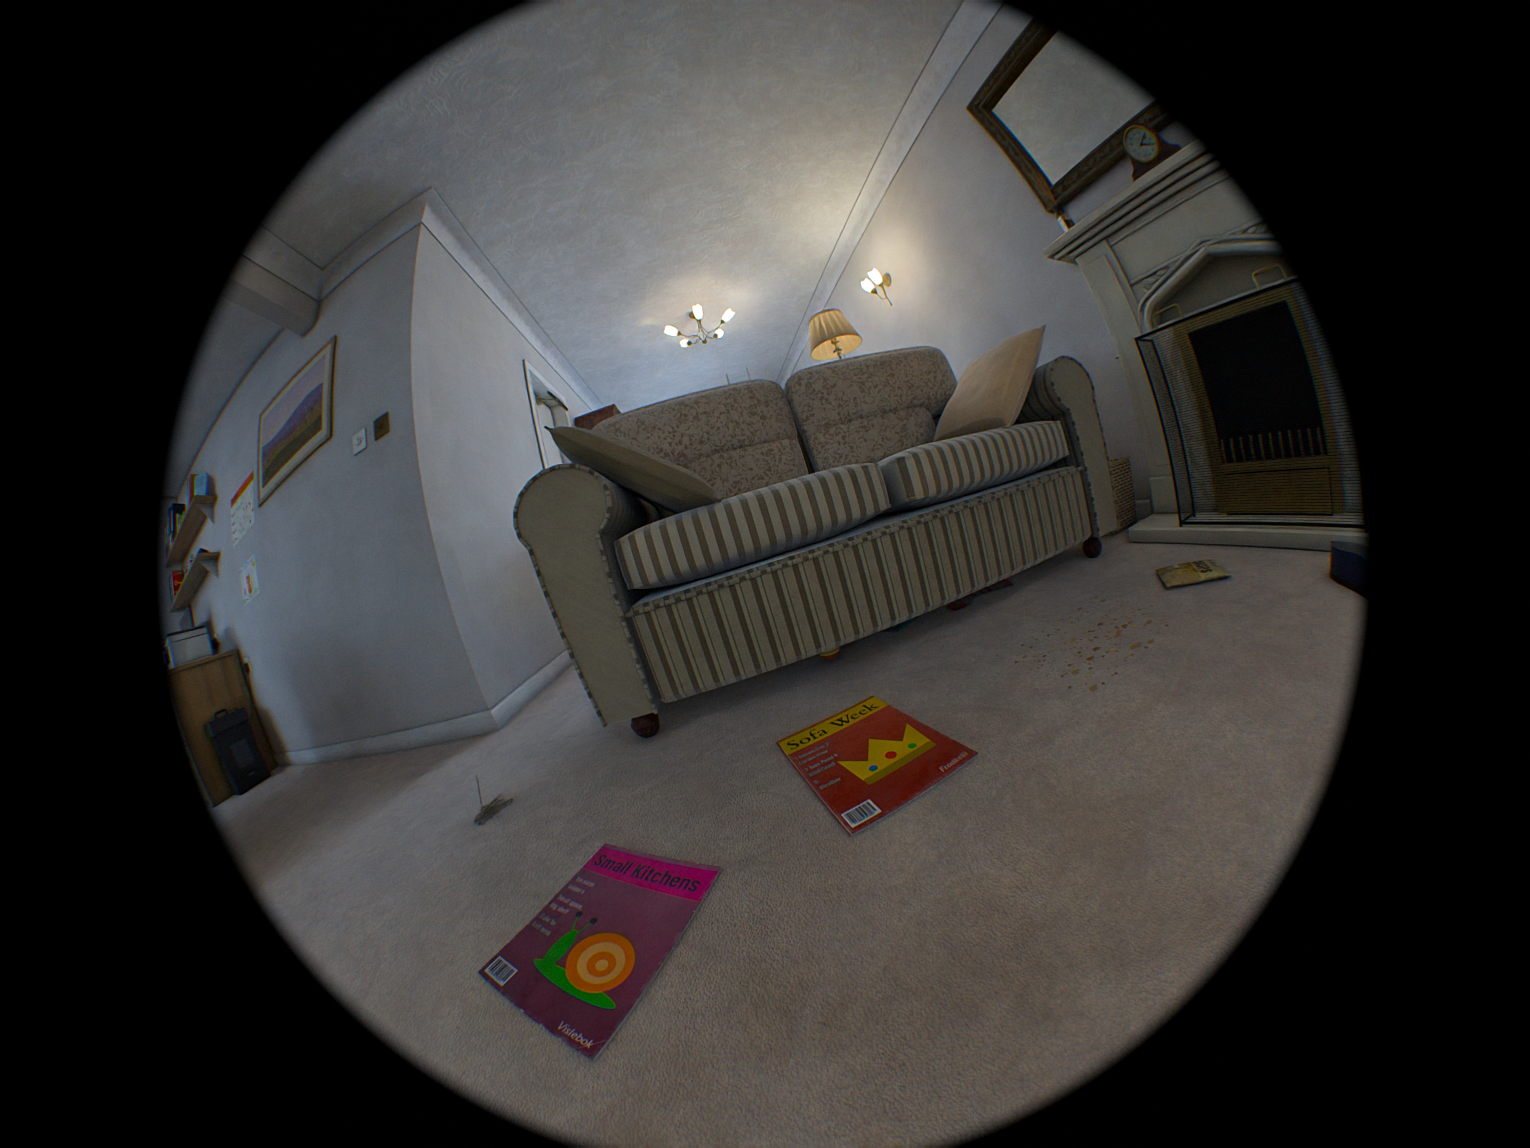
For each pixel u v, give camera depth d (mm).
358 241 759
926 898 275
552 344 2646
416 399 1020
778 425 1339
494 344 1753
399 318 947
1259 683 228
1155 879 154
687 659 784
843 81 906
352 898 263
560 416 2963
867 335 2802
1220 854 117
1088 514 913
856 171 1623
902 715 619
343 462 958
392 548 1022
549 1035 154
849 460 1372
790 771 573
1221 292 424
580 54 504
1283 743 134
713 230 1998
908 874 314
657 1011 201
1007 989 146
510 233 1374
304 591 949
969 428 1034
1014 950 179
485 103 535
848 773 517
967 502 854
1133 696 392
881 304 2431
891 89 942
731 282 2685
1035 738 430
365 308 903
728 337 3656
